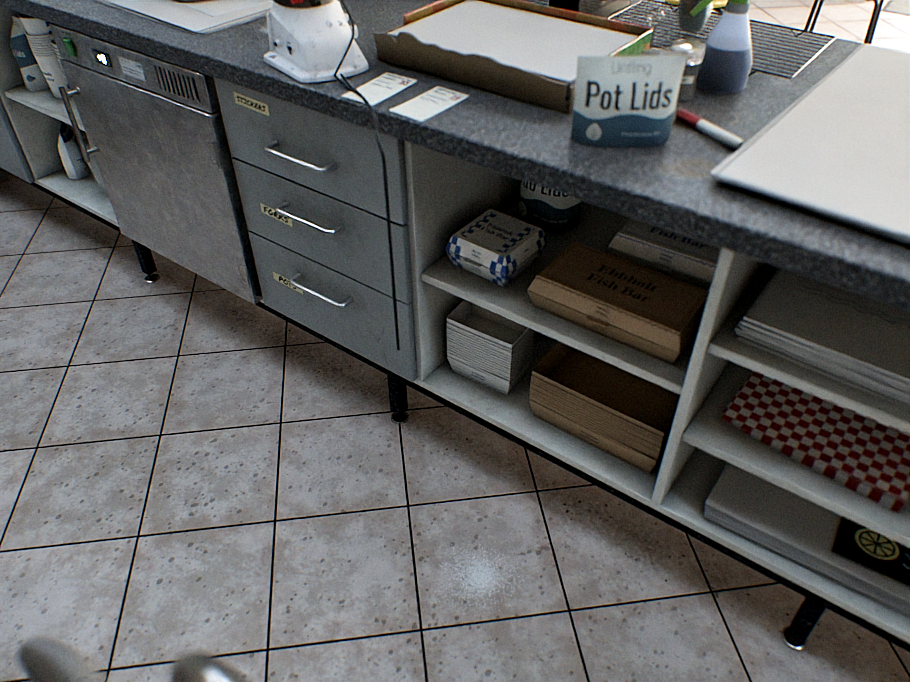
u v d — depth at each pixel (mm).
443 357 1704
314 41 1319
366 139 1317
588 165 1088
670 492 1424
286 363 2059
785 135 1120
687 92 1250
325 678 1390
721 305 1102
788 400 1304
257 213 1668
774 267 1292
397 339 1387
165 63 1547
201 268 1948
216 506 1692
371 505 1691
